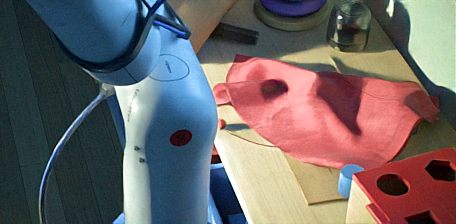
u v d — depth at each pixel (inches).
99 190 105.36
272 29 68.92
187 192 45.07
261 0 69.10
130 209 46.58
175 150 43.03
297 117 61.25
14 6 130.02
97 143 110.77
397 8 68.37
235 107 62.18
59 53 122.77
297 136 60.37
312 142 60.03
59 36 39.88
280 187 57.53
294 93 63.24
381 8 70.80
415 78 65.13
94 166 108.05
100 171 107.49
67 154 109.39
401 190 53.40
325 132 60.35
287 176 58.21
